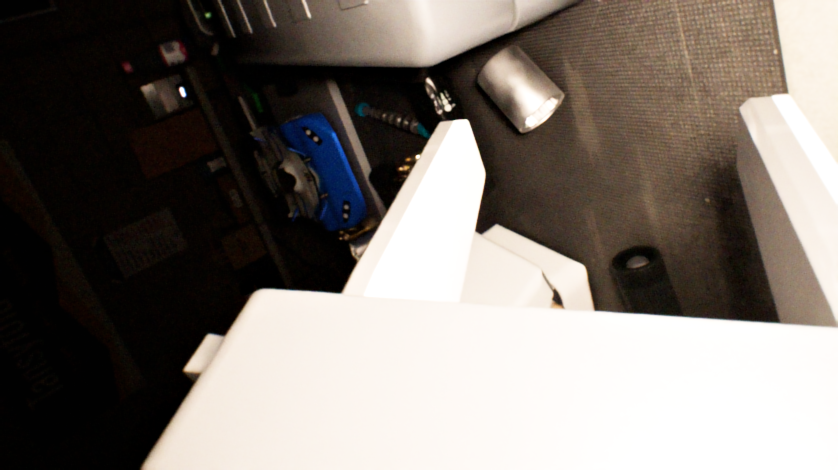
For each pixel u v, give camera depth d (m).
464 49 0.189
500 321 0.053
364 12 0.201
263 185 3.332
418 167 0.105
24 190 2.624
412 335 0.055
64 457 2.744
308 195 0.712
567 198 0.320
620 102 0.252
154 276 2.977
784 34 0.181
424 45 0.175
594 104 0.267
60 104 2.710
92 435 2.815
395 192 0.529
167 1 2.994
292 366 0.056
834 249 0.062
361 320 0.059
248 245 2.634
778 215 0.077
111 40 2.837
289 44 0.309
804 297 0.068
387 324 0.057
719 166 0.220
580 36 0.256
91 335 2.799
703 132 0.220
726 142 0.213
